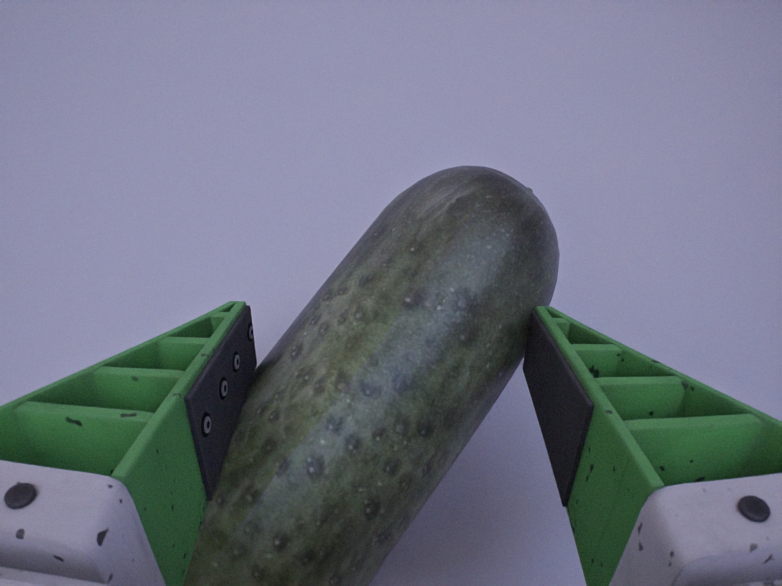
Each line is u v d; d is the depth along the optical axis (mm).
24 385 160
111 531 59
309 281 170
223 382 103
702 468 80
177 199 180
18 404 78
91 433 79
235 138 187
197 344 103
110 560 58
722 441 78
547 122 189
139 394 92
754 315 166
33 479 62
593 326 165
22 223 178
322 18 205
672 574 55
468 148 185
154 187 182
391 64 197
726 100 194
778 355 161
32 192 182
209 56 200
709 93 195
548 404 108
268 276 171
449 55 198
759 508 57
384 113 190
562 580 142
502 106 191
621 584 68
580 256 172
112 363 94
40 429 79
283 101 192
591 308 167
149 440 72
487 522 148
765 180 182
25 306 168
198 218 178
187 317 167
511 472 152
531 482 151
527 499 149
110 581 57
